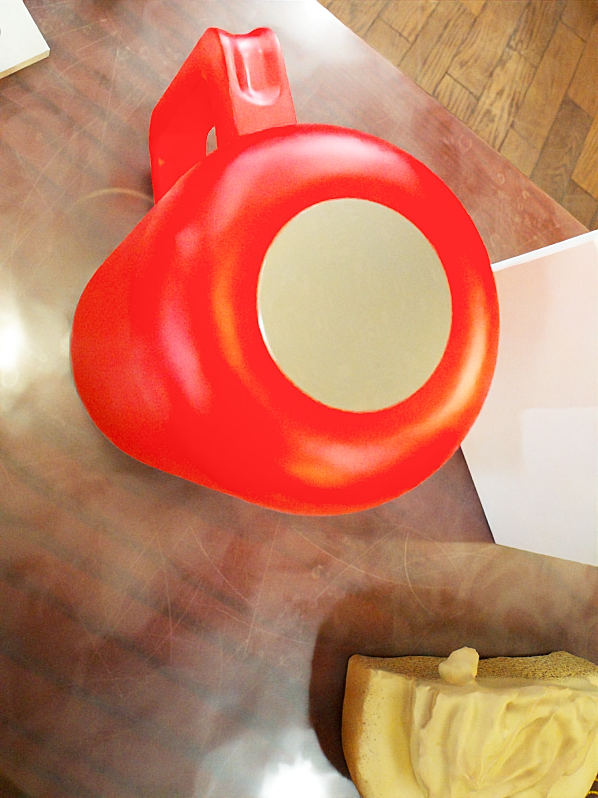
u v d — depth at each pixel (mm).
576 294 240
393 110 374
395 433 150
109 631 236
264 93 211
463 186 373
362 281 161
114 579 244
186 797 221
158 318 148
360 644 266
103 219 297
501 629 289
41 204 289
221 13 357
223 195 159
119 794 215
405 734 231
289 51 364
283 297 152
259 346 146
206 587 255
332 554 277
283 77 214
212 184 162
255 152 168
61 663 226
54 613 232
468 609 288
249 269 152
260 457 141
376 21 1223
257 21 363
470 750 216
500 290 276
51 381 264
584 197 1257
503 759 227
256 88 211
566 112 1318
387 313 160
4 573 231
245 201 158
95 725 221
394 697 236
